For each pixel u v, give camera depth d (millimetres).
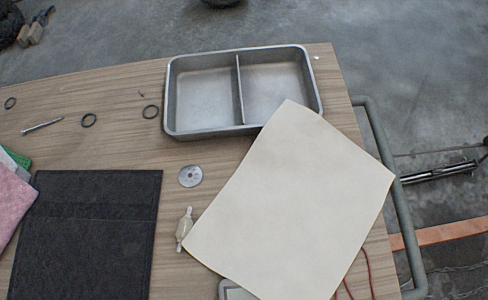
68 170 494
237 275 403
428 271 1131
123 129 532
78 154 512
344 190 471
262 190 466
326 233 442
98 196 472
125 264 424
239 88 520
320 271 416
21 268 418
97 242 439
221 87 566
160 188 477
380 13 1841
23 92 585
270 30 1770
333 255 425
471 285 1106
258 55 568
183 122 533
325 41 1722
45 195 474
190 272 422
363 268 418
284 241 439
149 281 413
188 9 1886
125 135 527
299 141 480
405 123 1463
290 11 1848
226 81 572
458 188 1301
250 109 542
